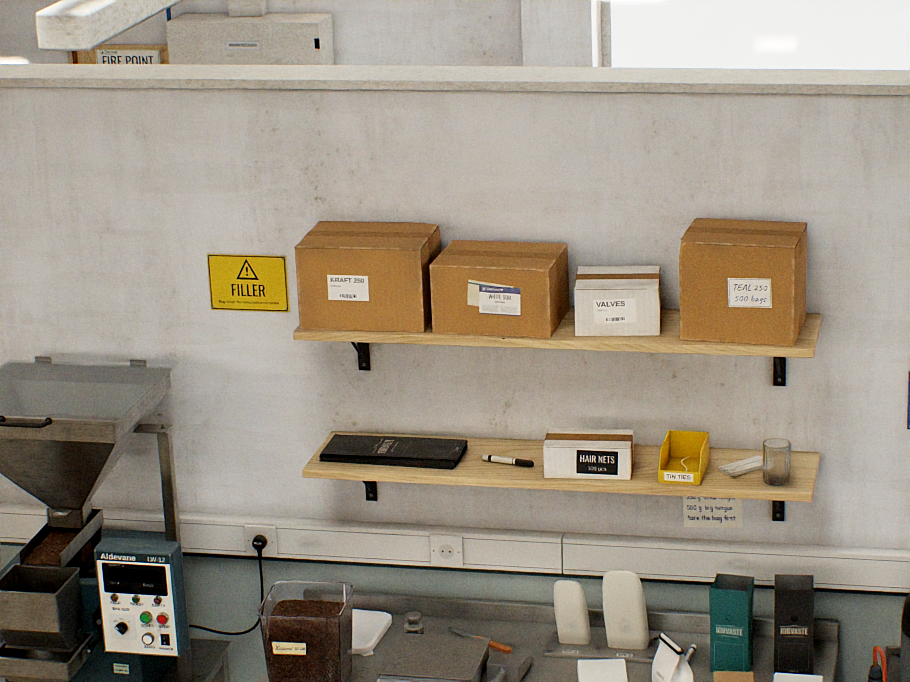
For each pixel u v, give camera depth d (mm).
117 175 5548
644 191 5267
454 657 5360
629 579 5330
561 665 5438
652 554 5521
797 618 5292
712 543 5495
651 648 5485
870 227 5177
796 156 5160
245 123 5429
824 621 5501
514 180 5328
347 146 5392
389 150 5372
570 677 5375
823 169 5156
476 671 5313
